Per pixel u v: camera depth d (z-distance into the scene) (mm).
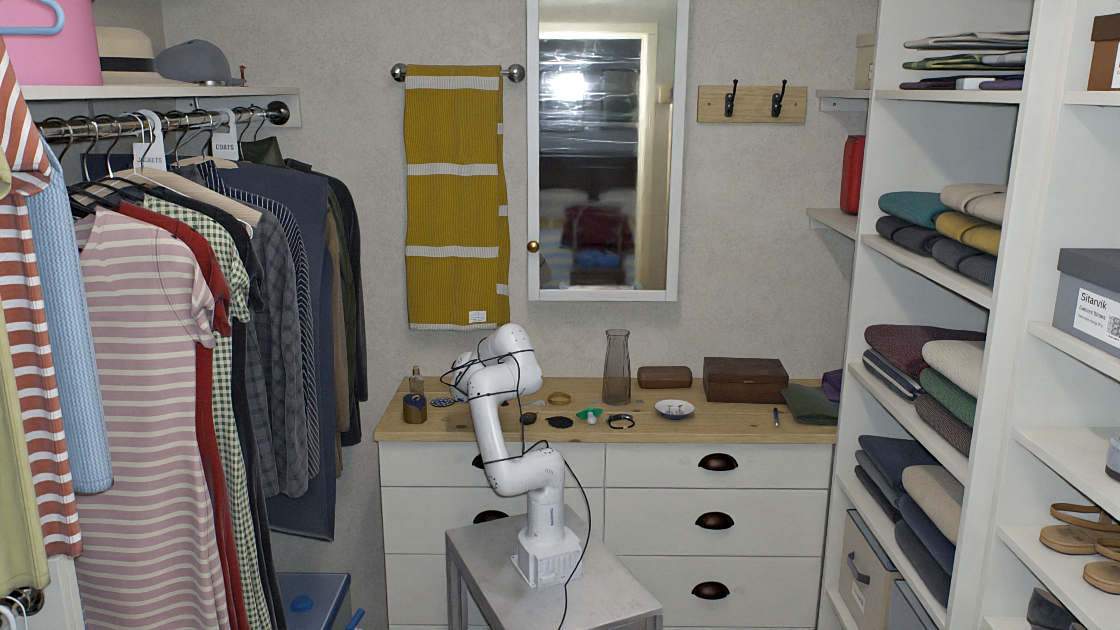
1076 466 1205
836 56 2252
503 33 2240
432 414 2200
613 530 2180
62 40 1225
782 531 2179
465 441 2094
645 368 2412
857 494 1985
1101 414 1343
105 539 1368
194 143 2319
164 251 1246
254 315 1696
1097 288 1166
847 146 2211
